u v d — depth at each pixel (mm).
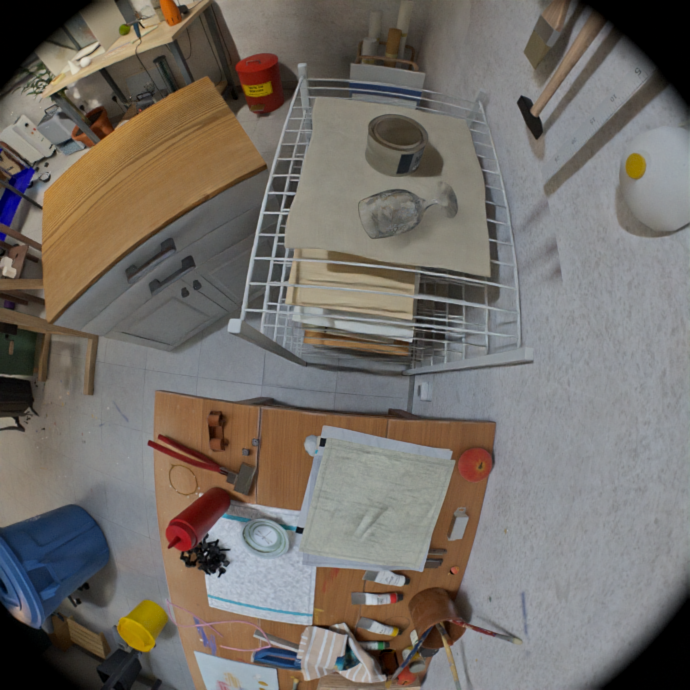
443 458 523
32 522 816
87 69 631
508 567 364
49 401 1303
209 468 485
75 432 1289
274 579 492
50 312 566
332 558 502
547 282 398
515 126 421
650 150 118
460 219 456
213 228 730
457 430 531
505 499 445
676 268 148
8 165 1245
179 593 484
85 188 608
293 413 533
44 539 786
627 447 206
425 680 443
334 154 469
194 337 1351
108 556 1182
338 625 477
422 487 516
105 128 1338
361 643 462
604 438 247
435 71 885
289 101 1515
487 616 356
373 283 565
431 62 920
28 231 1437
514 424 471
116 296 709
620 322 239
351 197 458
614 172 210
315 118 478
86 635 1020
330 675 451
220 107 630
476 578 449
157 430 526
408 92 965
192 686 1074
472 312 716
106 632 1107
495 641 298
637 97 130
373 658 425
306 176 462
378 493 514
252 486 518
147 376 1330
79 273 576
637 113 140
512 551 371
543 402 393
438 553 490
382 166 443
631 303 219
